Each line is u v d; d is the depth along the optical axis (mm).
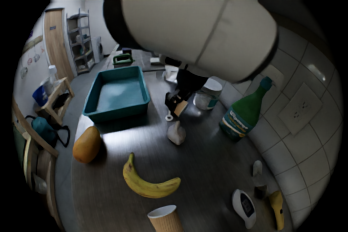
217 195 200
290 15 82
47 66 762
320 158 76
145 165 233
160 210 161
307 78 122
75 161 180
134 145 265
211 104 380
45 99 678
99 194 151
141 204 165
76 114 1206
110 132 274
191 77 204
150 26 58
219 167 257
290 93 183
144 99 381
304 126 147
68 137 901
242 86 346
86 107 252
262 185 214
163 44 72
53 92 864
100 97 362
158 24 56
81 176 162
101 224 99
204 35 56
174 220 122
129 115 323
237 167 260
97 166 197
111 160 219
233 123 302
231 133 319
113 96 379
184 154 273
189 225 143
